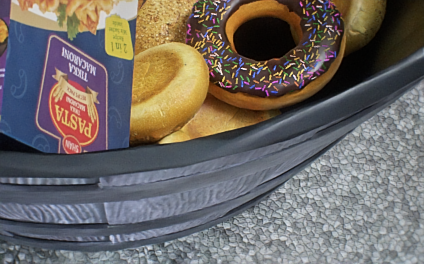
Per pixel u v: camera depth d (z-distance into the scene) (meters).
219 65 0.793
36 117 0.665
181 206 0.634
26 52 0.663
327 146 0.702
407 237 0.835
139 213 0.628
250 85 0.783
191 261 0.823
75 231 0.693
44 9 0.682
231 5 0.816
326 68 0.787
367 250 0.830
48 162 0.493
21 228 0.694
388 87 0.512
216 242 0.829
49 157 0.493
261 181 0.640
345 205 0.843
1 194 0.541
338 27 0.799
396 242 0.833
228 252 0.826
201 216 0.717
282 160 0.573
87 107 0.713
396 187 0.850
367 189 0.848
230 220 0.836
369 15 0.819
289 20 0.824
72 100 0.699
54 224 0.678
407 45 0.730
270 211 0.839
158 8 0.842
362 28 0.821
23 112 0.655
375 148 0.861
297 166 0.697
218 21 0.809
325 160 0.856
